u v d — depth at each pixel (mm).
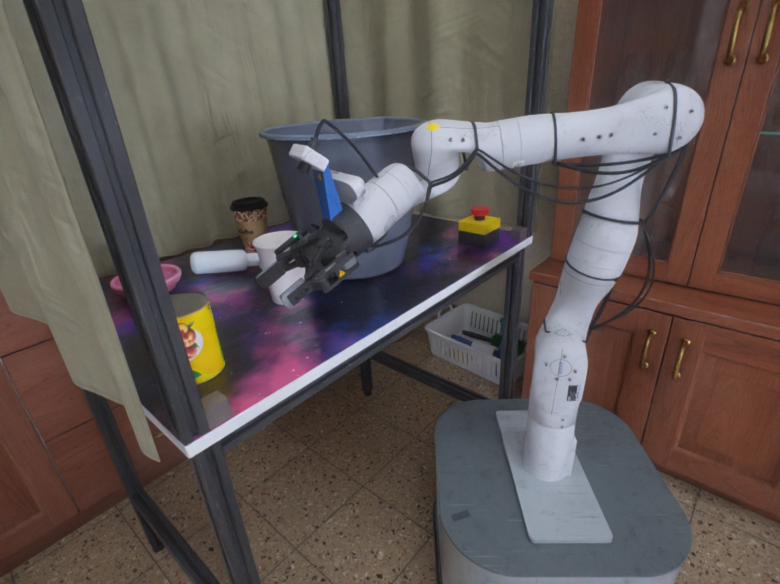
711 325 1029
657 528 830
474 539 830
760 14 873
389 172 627
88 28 332
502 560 791
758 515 1167
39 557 1168
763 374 1001
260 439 1515
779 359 965
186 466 1423
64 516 1172
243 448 1481
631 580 767
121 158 370
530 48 876
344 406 1646
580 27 1079
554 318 846
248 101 1093
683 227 1089
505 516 869
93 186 376
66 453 1137
